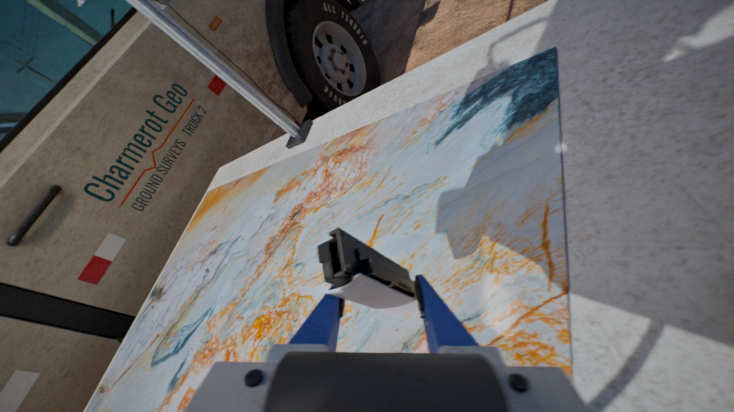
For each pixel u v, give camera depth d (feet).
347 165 1.655
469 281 0.893
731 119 0.697
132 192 3.338
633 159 0.785
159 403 1.682
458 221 1.020
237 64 4.437
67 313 2.875
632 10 1.005
